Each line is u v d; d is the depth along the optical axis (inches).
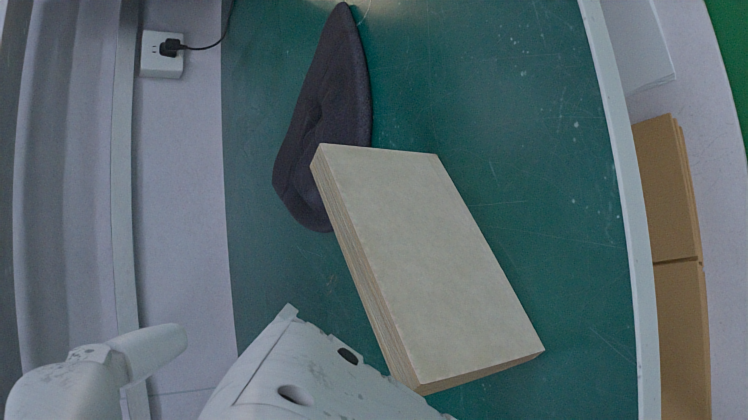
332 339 4.69
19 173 29.08
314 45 23.06
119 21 32.76
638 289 9.91
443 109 15.30
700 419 25.65
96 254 31.47
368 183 13.10
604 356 10.50
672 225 28.23
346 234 12.12
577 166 11.20
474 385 14.23
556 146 11.71
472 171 14.28
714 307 26.57
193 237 35.54
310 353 3.80
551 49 11.67
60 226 30.32
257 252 30.17
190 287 34.80
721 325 26.06
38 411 2.86
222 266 36.38
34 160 29.82
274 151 27.46
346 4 19.99
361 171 13.30
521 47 12.50
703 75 26.81
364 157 13.78
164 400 32.22
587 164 10.95
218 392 3.18
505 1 12.87
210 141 37.38
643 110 30.93
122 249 30.93
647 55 29.72
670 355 28.00
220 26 39.19
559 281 11.69
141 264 33.14
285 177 24.46
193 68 37.43
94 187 32.07
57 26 31.61
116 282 30.35
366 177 13.23
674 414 27.30
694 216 27.31
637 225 10.26
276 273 27.50
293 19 25.28
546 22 11.73
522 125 12.62
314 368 3.55
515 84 12.76
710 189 26.93
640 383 9.63
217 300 35.73
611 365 10.32
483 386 13.90
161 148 35.20
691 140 27.95
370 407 3.54
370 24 18.80
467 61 14.30
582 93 10.97
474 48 14.02
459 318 11.38
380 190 13.14
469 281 12.39
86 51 32.79
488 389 13.72
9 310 23.69
